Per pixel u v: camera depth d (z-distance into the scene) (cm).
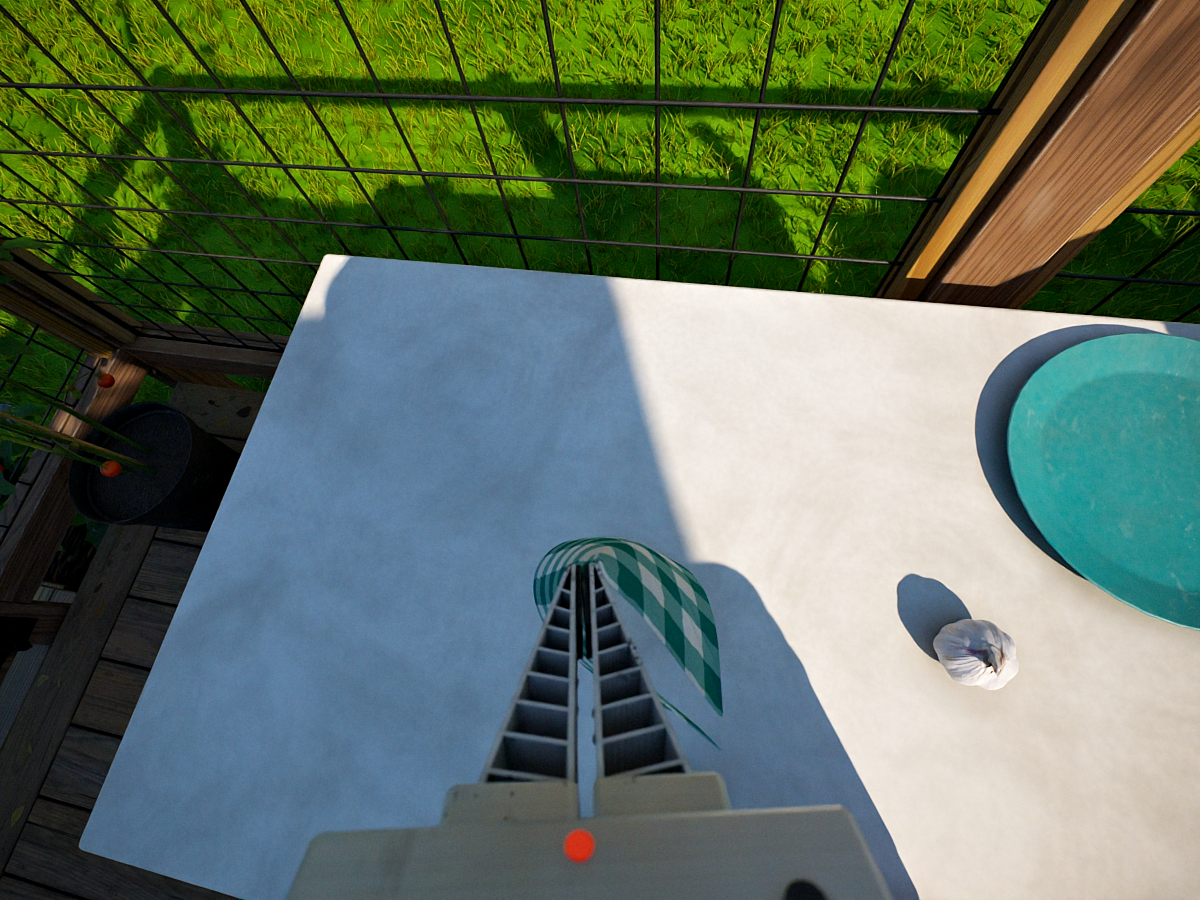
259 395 146.5
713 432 50.1
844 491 46.9
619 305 55.9
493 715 43.9
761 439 49.3
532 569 47.6
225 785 44.3
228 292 215.6
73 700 123.5
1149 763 38.1
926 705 40.8
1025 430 45.7
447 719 44.2
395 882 8.1
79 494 115.0
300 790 43.6
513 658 45.2
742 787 40.3
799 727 41.2
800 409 49.9
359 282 60.8
